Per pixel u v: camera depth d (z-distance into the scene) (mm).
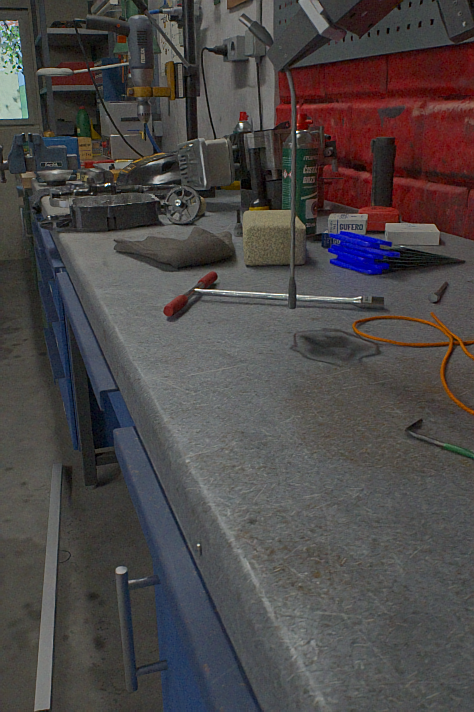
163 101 3268
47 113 5188
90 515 1987
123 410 801
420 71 1284
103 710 1335
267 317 758
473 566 343
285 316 760
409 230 1136
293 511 394
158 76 3293
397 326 718
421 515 387
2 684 1397
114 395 870
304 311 777
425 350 648
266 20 1947
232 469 441
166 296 847
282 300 803
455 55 1183
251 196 1458
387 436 481
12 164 2195
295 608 318
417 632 301
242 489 417
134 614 1593
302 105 1832
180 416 518
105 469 2241
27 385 2937
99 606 1620
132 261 1047
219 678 346
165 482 499
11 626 1557
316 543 364
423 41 1222
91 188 1534
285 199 1197
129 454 574
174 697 682
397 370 601
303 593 327
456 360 621
